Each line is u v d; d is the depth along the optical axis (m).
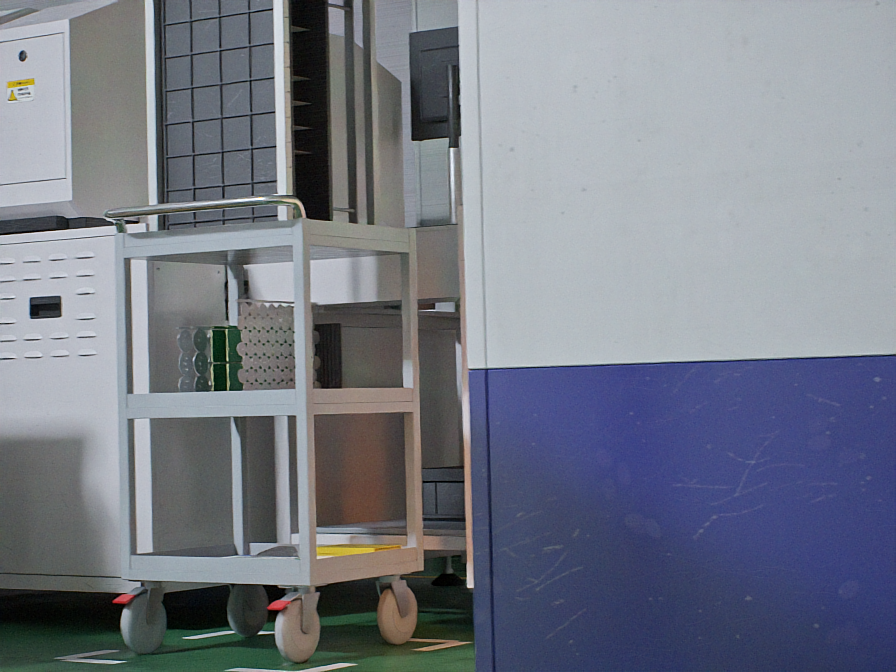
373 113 4.554
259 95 4.363
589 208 1.664
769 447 1.580
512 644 1.697
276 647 4.523
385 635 4.482
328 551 4.503
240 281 4.792
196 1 4.455
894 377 1.529
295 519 5.097
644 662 1.634
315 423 5.342
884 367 1.533
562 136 1.678
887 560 1.530
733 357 1.597
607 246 1.655
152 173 4.485
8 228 5.141
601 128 1.659
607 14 1.658
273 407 4.263
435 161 7.235
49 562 4.994
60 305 4.981
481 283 1.717
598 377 1.658
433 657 4.279
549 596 1.679
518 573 1.695
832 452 1.554
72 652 4.513
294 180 4.324
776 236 1.579
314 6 4.444
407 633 4.527
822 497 1.557
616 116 1.652
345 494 5.434
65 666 4.267
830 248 1.556
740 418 1.593
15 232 5.158
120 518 4.474
